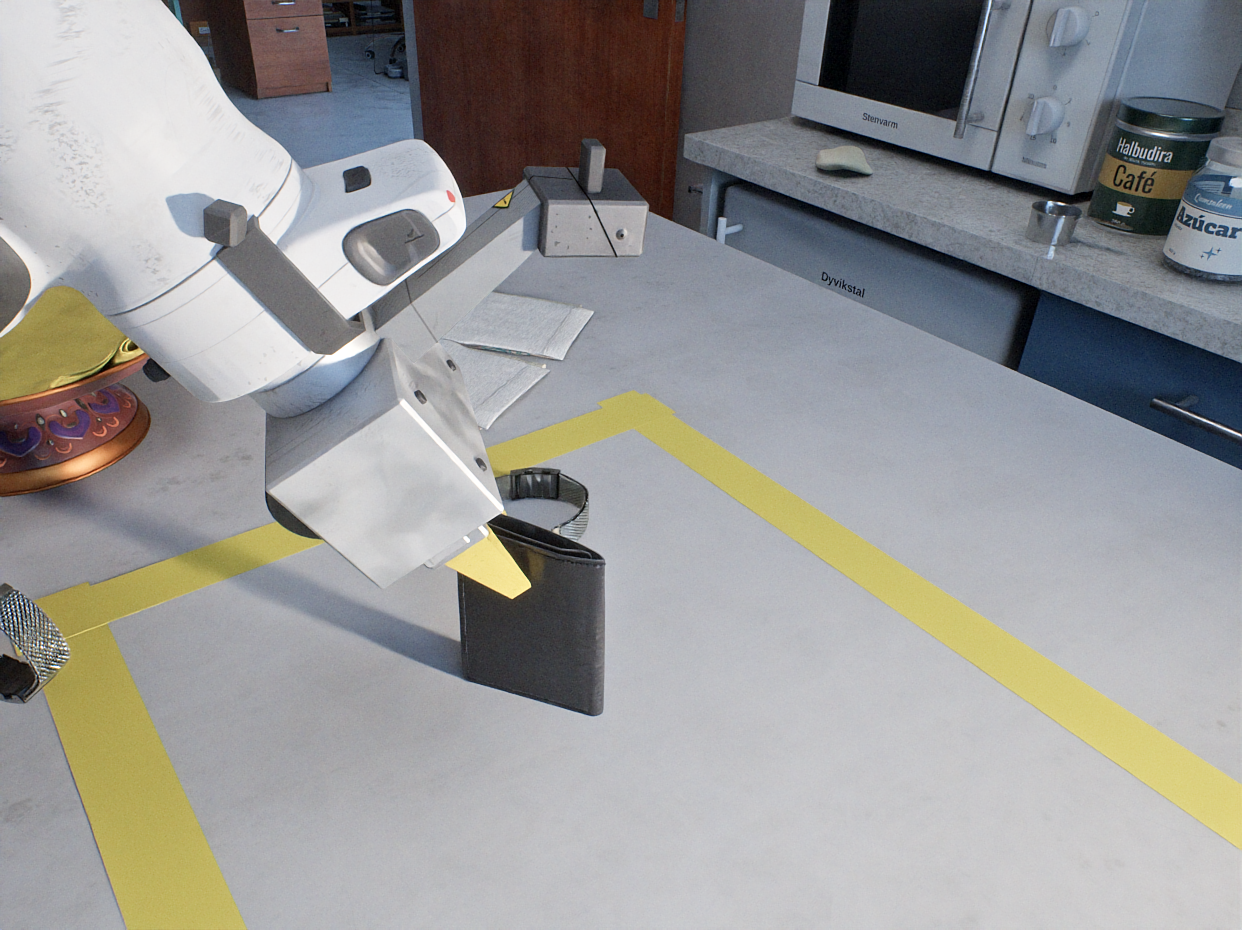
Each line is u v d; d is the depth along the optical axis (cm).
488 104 243.9
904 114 121.9
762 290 98.7
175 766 45.8
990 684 52.3
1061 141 106.6
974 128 114.7
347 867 41.6
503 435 72.6
